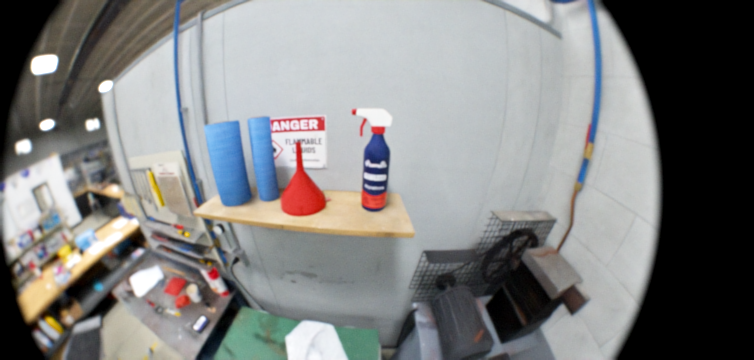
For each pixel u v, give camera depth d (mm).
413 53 416
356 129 549
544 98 344
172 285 933
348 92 503
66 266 668
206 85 543
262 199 558
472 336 324
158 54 488
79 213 2604
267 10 405
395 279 806
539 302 275
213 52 483
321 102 528
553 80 298
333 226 438
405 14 363
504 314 395
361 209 510
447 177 560
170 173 677
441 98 458
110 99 619
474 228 625
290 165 633
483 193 555
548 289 250
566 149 336
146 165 739
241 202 540
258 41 459
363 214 485
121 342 788
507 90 386
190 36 455
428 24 363
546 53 264
